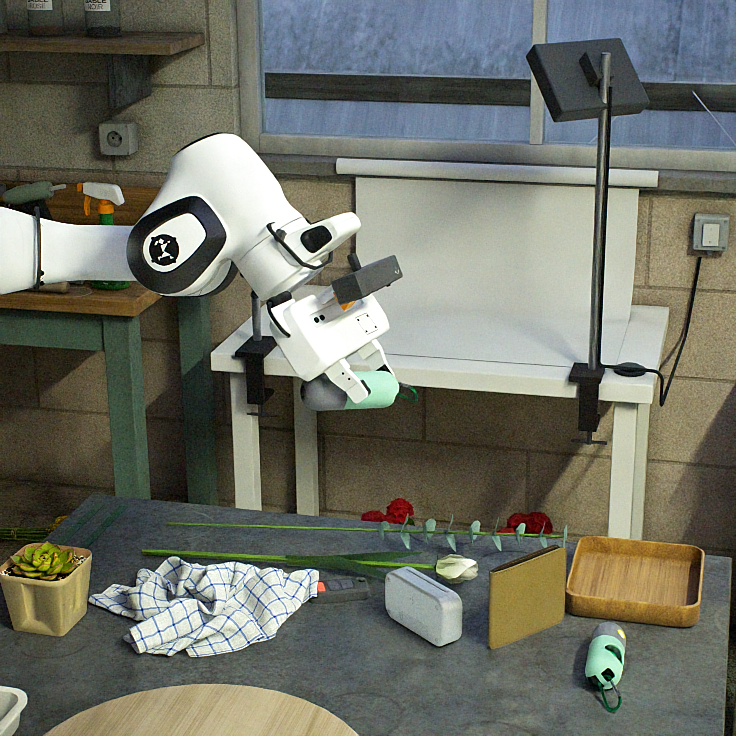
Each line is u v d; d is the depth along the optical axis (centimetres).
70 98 351.9
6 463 389.8
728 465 340.6
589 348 287.0
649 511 349.1
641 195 325.6
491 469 355.7
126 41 323.1
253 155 154.7
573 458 349.6
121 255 165.4
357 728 154.5
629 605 174.1
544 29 323.8
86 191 307.7
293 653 169.2
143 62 340.1
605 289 328.1
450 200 333.7
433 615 169.0
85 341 314.8
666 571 186.7
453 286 335.7
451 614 168.2
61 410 380.4
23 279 160.5
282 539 197.5
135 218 354.9
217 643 171.1
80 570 173.7
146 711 148.4
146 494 326.4
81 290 312.4
